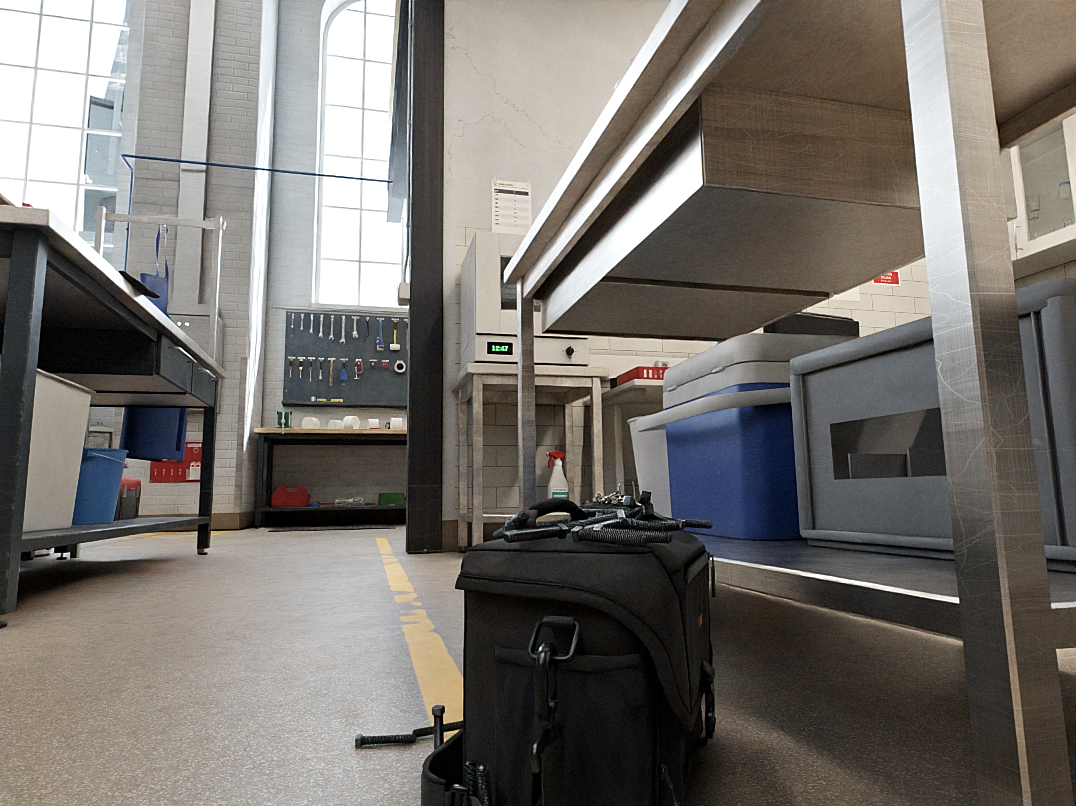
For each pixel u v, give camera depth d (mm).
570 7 3714
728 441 1141
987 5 848
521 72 3586
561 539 550
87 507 2317
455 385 3095
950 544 722
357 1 8048
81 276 1763
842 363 892
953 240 485
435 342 3253
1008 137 1110
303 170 7289
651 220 1146
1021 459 459
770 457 1082
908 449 791
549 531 542
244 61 6289
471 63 3520
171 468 5664
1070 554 603
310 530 5442
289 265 7116
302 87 7410
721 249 1255
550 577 498
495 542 543
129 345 2383
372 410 7127
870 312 3940
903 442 1027
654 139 1042
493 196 3449
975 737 460
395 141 5753
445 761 536
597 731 465
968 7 504
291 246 7148
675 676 484
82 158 7070
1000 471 453
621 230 1281
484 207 3430
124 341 2381
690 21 869
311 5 7562
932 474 795
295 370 6970
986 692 452
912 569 656
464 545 3097
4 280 1840
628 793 455
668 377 1399
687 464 1305
